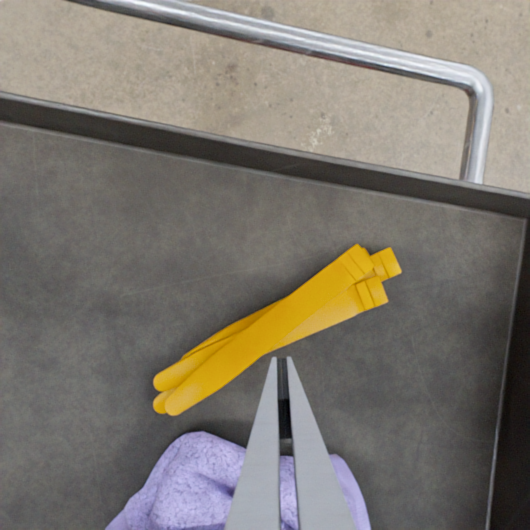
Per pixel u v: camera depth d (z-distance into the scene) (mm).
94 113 186
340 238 233
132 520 206
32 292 215
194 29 211
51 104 184
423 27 1073
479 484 240
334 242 233
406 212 237
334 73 1045
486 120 222
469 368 241
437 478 238
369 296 224
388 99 1060
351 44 214
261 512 86
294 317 214
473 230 242
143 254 221
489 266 243
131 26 991
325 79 1043
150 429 220
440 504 238
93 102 980
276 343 211
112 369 218
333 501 88
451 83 225
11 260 214
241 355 209
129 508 207
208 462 197
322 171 216
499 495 238
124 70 989
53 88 970
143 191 221
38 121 208
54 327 216
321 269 232
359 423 233
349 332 233
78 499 216
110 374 218
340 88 1047
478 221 242
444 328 239
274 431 114
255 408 227
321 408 231
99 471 217
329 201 232
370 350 234
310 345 230
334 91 1045
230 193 226
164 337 222
